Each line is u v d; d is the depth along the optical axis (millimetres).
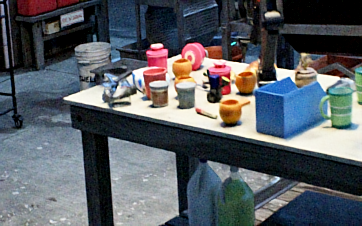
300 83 3855
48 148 6497
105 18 7693
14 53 8700
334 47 6504
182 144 3587
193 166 4543
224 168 5863
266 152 3312
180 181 4570
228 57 6325
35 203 5563
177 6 7119
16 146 6593
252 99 3774
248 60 8352
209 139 3487
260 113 3362
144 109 3761
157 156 6168
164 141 3651
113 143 6488
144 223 5162
